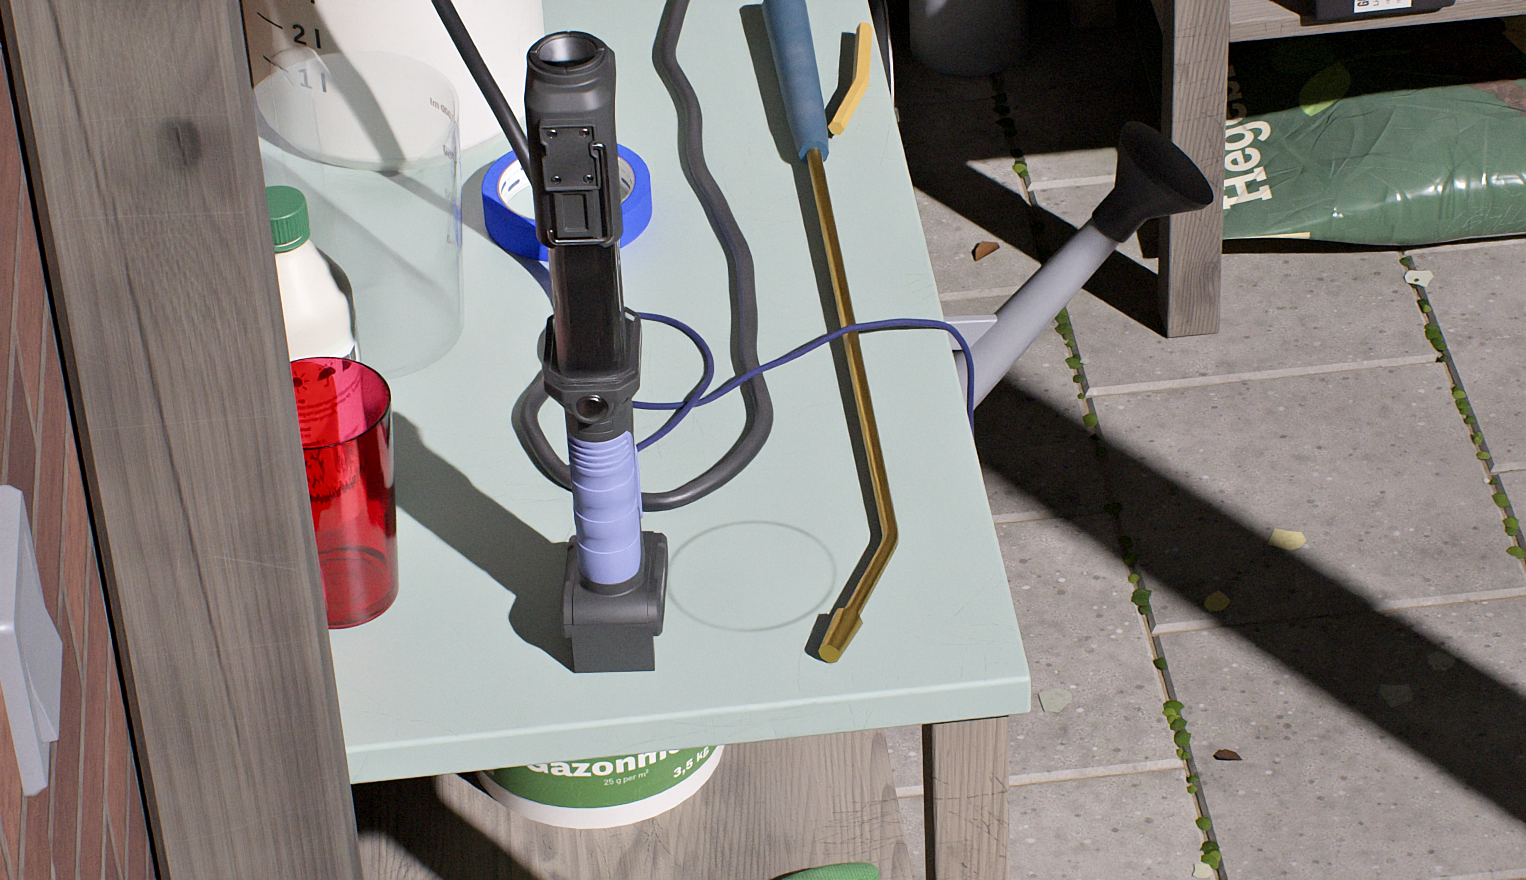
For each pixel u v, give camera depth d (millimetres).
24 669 1441
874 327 2252
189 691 1843
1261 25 3246
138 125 1658
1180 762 3013
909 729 3051
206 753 1867
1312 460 3282
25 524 1485
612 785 2639
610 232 1889
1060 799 2985
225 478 1772
